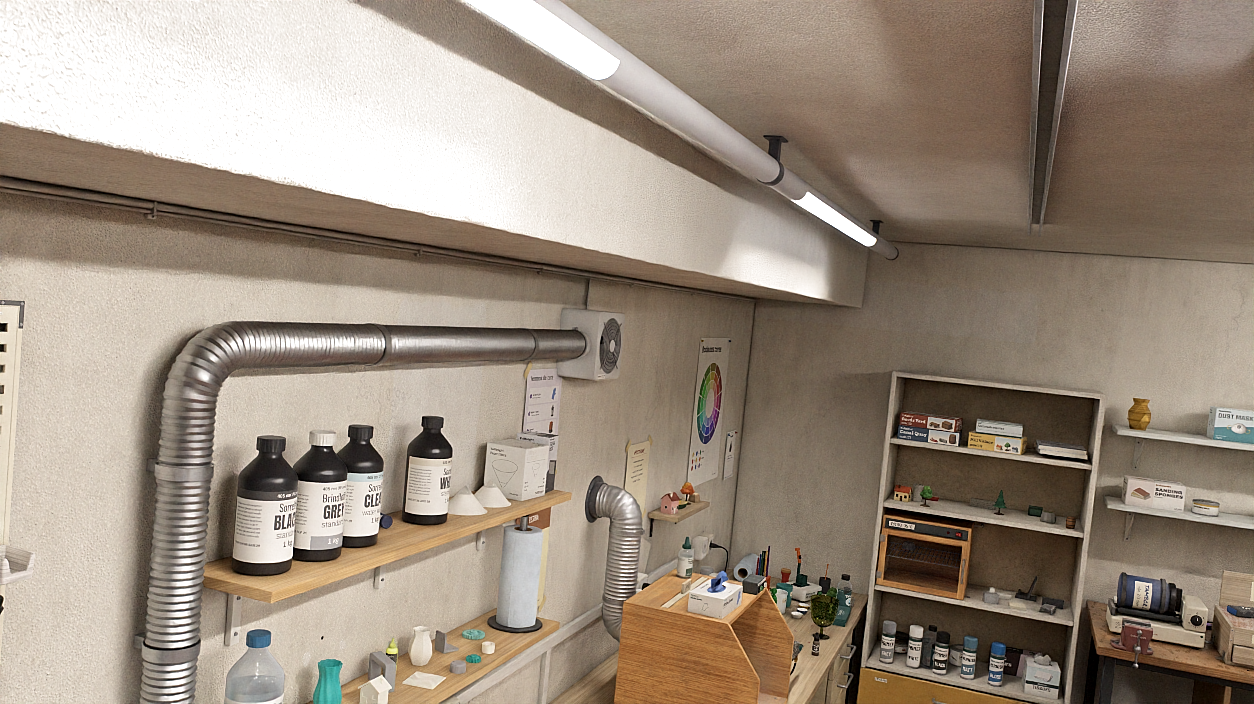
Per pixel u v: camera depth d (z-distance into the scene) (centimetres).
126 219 139.6
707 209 222.6
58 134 75.2
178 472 142.2
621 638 282.5
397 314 202.1
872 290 445.2
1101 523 412.5
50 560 134.2
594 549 313.4
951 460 432.7
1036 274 420.5
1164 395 403.6
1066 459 394.1
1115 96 154.6
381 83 110.1
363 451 177.4
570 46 117.1
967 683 400.3
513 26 108.1
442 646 219.7
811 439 455.7
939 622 435.2
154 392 147.3
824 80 161.9
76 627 139.1
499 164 135.8
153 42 81.9
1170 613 364.9
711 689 273.0
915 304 438.5
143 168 95.7
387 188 113.1
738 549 468.8
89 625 141.1
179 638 144.3
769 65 155.7
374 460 177.6
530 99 141.9
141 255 142.6
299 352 161.4
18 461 128.3
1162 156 197.8
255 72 92.6
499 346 222.0
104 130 78.5
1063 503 416.6
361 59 106.5
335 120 103.7
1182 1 110.6
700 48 149.5
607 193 170.5
